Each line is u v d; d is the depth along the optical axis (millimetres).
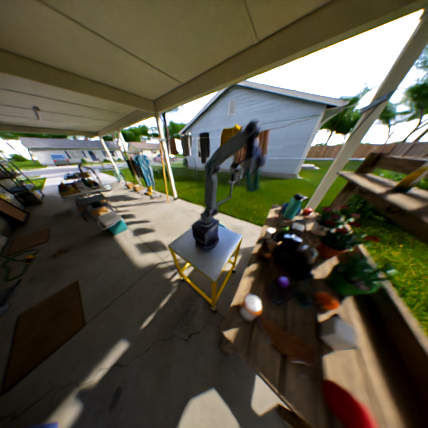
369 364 324
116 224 2047
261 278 549
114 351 859
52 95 1884
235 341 369
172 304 1116
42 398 700
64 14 811
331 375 309
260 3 781
